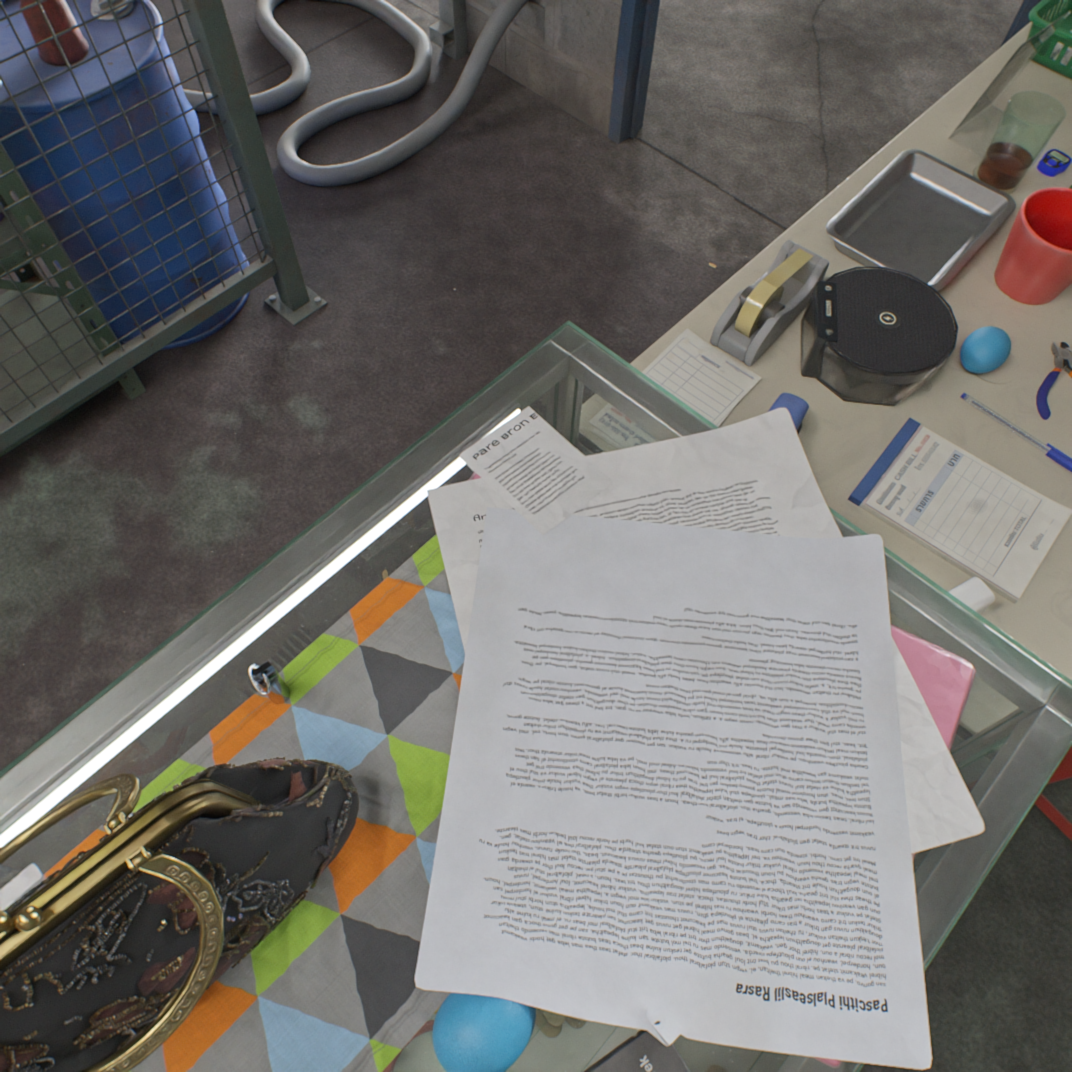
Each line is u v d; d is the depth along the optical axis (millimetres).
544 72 2347
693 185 2252
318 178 2186
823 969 508
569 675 593
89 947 367
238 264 1829
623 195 2229
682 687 590
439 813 548
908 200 1112
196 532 1726
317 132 2328
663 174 2271
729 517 658
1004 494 888
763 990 501
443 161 2280
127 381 1839
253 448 1826
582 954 497
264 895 446
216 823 392
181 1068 479
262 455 1818
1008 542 861
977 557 852
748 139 2346
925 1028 496
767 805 553
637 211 2201
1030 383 973
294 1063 481
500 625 610
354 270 2082
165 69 1564
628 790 556
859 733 577
